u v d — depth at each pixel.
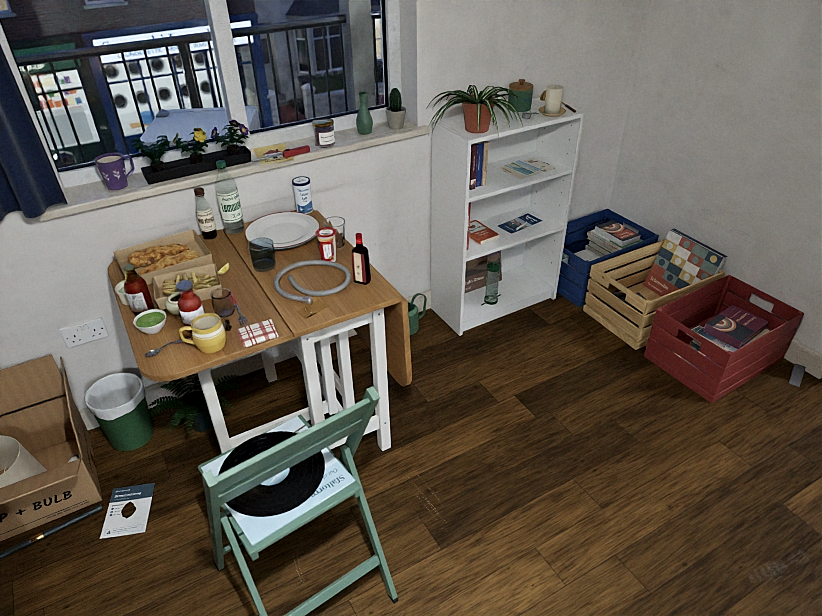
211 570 1.976
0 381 2.171
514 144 2.824
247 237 2.181
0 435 2.181
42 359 2.208
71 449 2.383
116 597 1.908
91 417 2.454
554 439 2.396
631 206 3.292
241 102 2.251
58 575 1.971
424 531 2.077
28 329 2.161
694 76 2.733
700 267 2.911
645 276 3.177
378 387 2.160
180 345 1.741
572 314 3.050
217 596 1.905
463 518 2.116
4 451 2.250
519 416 2.498
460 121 2.525
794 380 2.628
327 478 1.694
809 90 2.333
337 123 2.488
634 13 2.805
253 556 1.539
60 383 2.287
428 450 2.363
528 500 2.171
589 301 3.008
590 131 3.058
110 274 2.053
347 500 2.184
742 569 1.947
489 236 2.797
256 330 1.768
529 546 2.025
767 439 2.378
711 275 2.867
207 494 1.340
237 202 2.196
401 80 2.533
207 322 1.732
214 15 2.057
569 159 2.726
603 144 3.154
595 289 2.941
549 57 2.692
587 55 2.794
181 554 2.024
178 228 2.246
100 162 2.060
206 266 2.002
